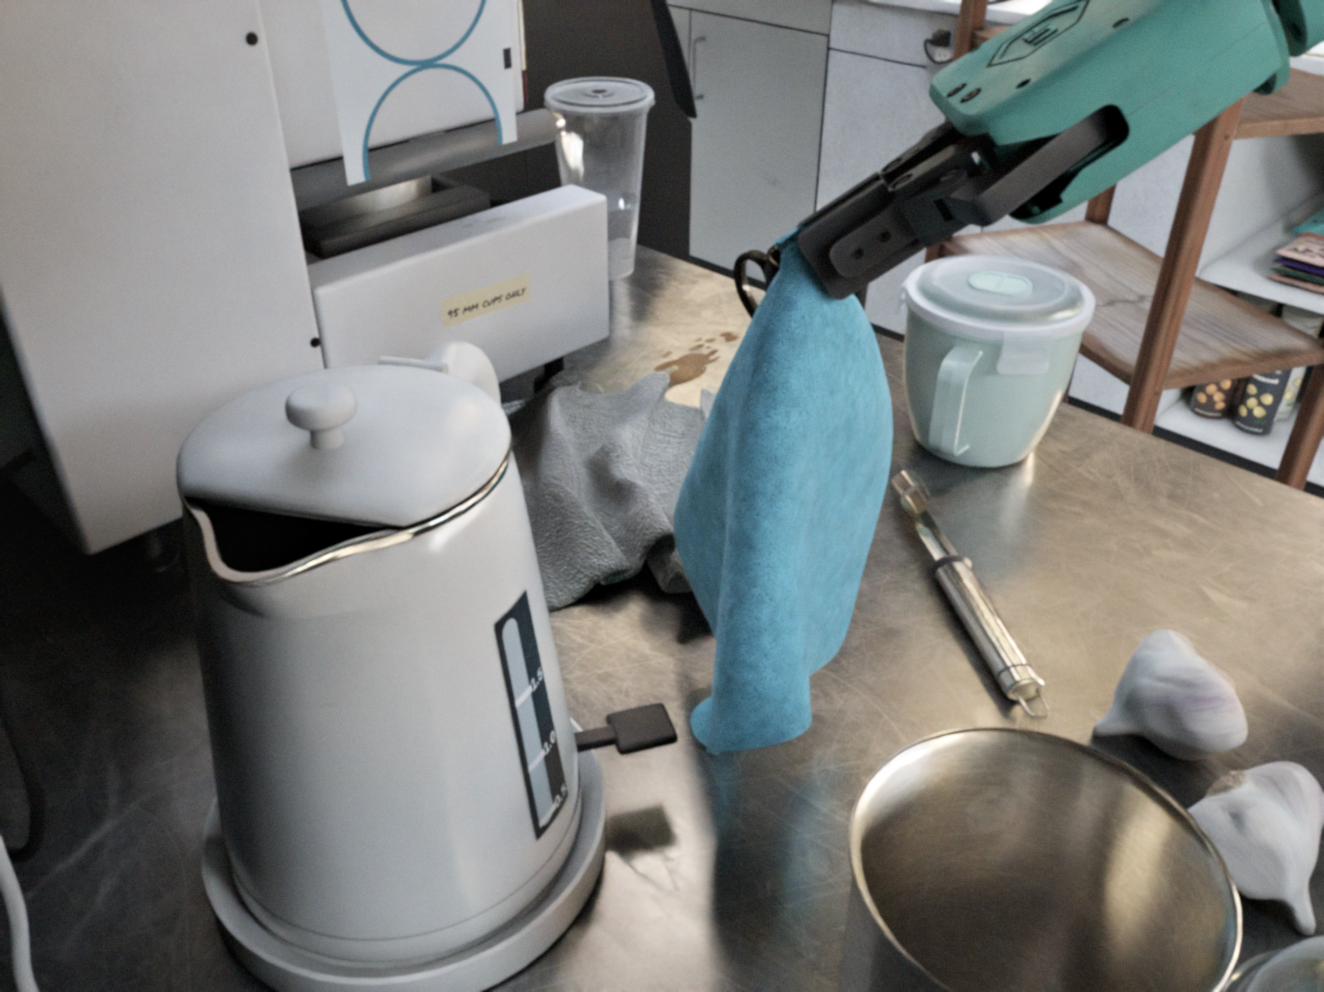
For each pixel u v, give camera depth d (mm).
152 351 618
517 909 476
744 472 474
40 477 638
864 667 633
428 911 447
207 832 508
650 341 975
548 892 489
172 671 629
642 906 503
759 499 470
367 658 389
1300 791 490
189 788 559
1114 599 683
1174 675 556
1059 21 417
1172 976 364
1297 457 1527
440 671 404
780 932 492
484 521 400
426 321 744
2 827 539
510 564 419
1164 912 369
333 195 679
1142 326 1525
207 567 388
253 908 473
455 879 446
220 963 479
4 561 713
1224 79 380
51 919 497
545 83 1143
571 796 496
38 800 475
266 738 408
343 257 718
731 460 489
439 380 445
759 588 473
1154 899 374
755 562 472
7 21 509
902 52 2452
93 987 470
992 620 641
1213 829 483
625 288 1069
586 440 834
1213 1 370
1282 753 579
